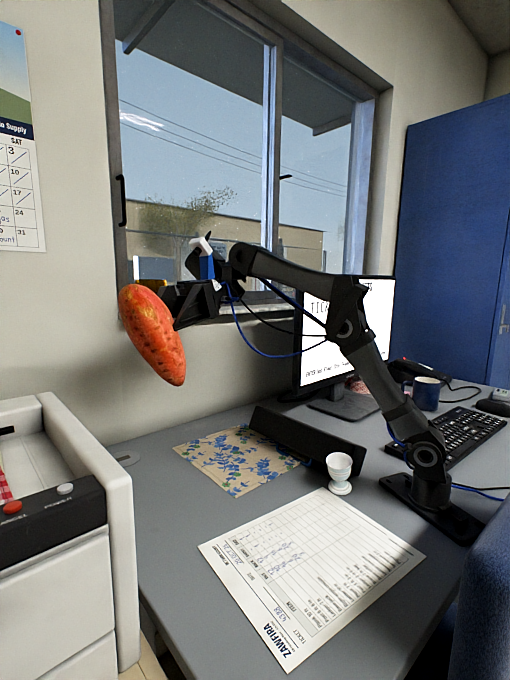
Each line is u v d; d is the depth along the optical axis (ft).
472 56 6.252
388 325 4.157
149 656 1.388
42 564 1.024
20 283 2.315
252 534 1.878
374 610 1.463
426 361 5.303
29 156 2.240
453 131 4.693
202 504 2.121
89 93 2.415
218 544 1.802
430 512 2.027
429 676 2.014
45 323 2.446
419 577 1.629
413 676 2.012
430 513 2.022
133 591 1.278
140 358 2.951
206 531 1.898
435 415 3.575
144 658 1.381
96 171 2.516
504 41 6.284
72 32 2.301
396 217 5.370
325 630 1.375
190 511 2.057
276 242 4.106
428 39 5.199
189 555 1.734
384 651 1.304
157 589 1.545
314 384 3.288
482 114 4.434
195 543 1.812
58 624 1.072
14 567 1.009
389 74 4.688
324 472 2.491
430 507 2.035
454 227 4.812
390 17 4.515
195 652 1.290
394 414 2.044
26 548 1.019
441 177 4.864
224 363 3.561
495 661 1.077
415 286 5.298
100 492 1.144
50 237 2.389
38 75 2.217
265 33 3.570
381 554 1.756
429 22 5.146
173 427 3.194
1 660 0.981
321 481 2.380
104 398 2.800
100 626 1.167
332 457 2.295
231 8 3.280
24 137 2.209
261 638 1.343
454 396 4.171
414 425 2.012
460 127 4.628
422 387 3.647
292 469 2.524
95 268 2.608
